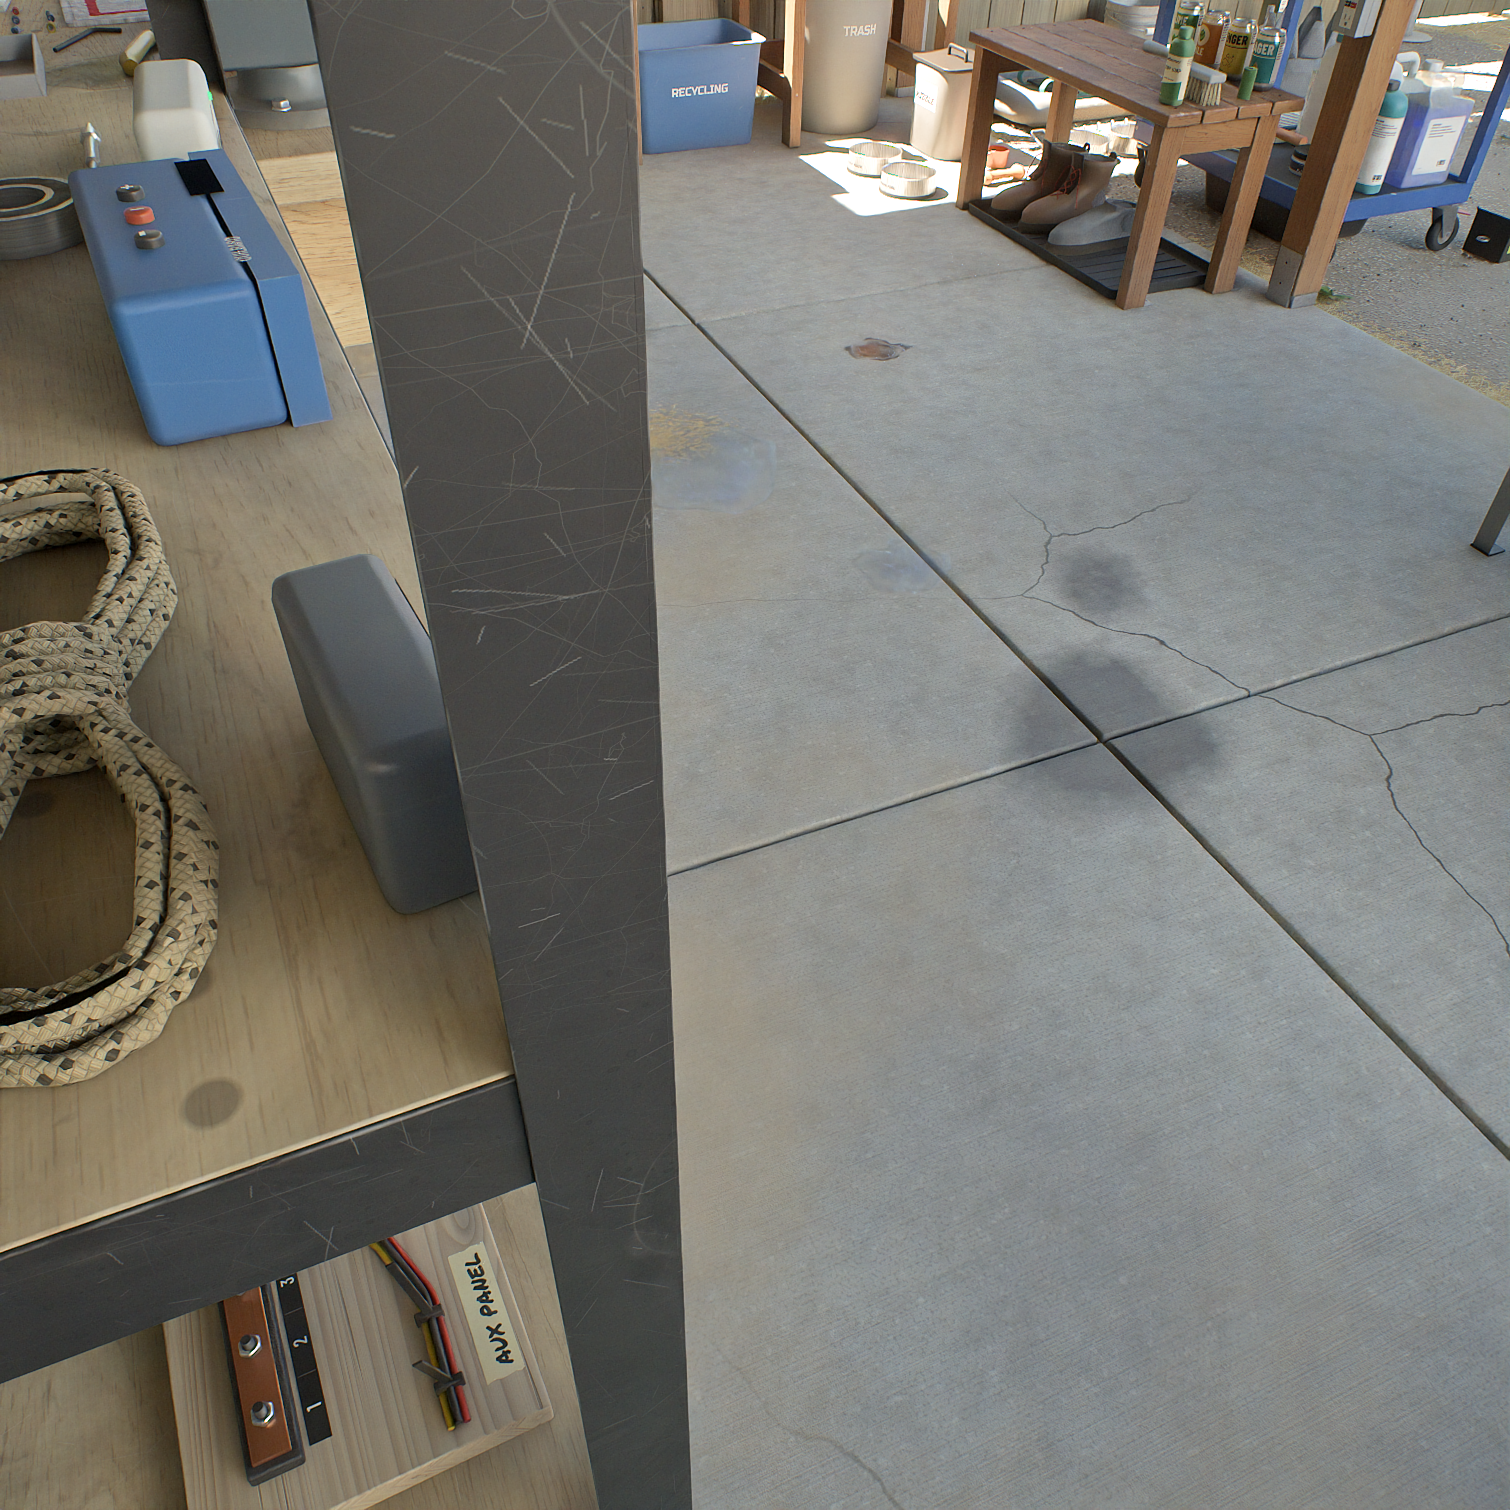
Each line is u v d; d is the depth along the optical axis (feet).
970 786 5.860
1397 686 6.479
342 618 1.041
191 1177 0.859
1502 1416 3.809
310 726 1.168
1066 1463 3.690
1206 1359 3.921
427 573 0.615
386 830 0.956
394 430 0.562
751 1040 4.781
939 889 5.374
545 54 0.490
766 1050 4.749
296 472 1.575
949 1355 3.917
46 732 1.173
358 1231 0.968
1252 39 9.528
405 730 0.937
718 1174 4.363
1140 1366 3.901
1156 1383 3.864
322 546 1.449
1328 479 8.078
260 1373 2.016
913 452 8.252
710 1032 4.805
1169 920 5.266
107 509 1.356
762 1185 4.335
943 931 5.200
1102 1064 4.727
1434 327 9.944
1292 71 12.515
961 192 11.685
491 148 0.503
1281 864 5.519
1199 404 8.844
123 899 1.045
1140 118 11.855
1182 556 7.367
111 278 1.530
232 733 1.203
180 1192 0.854
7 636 1.146
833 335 9.611
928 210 11.745
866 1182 4.350
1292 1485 3.656
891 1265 4.130
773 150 13.030
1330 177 9.456
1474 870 5.511
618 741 0.740
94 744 1.087
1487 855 5.581
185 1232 0.880
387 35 0.464
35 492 1.409
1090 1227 4.241
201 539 1.456
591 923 0.836
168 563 1.418
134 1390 2.090
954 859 5.508
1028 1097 4.615
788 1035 4.801
